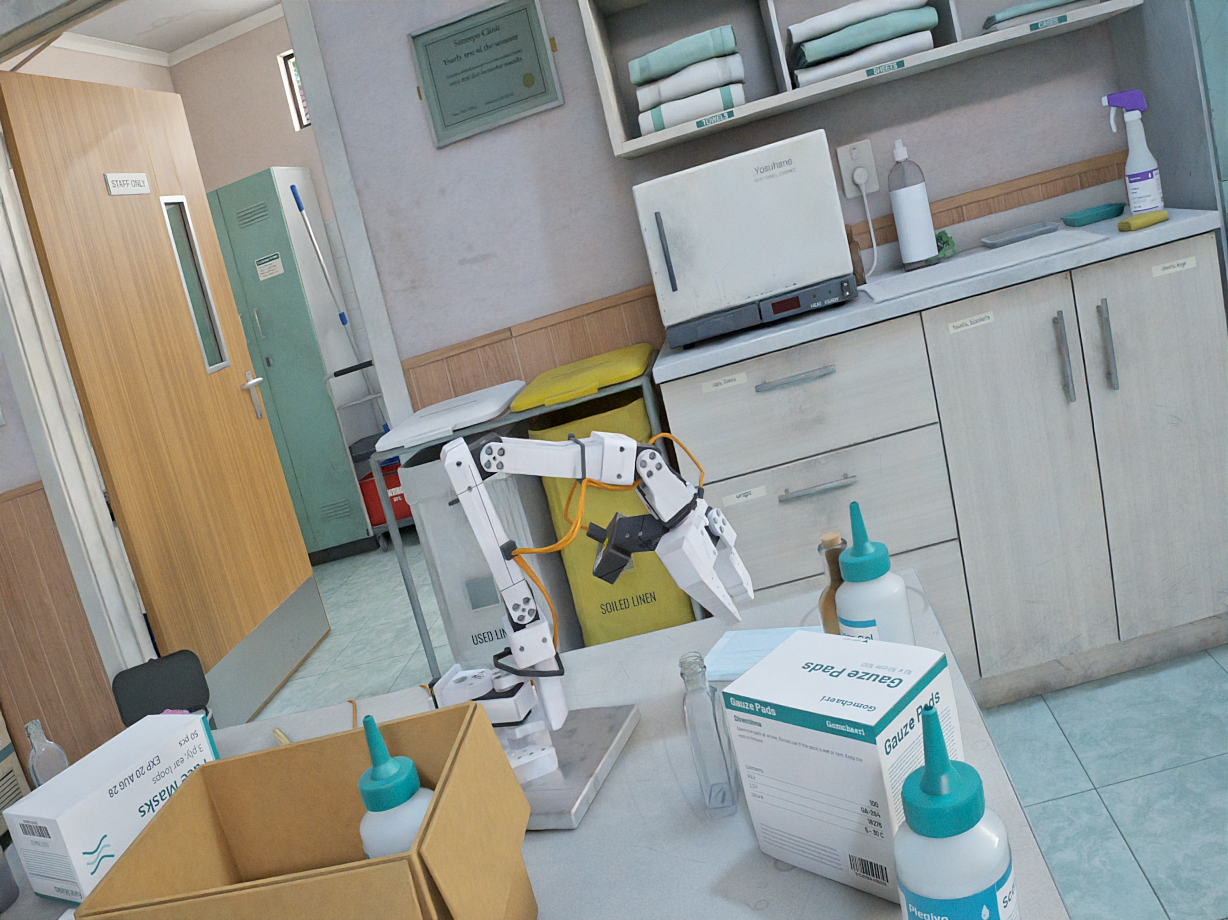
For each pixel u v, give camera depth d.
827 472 2.052
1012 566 2.047
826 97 2.268
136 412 3.175
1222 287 1.944
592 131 2.442
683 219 2.044
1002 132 2.323
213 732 1.182
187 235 3.732
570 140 2.453
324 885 0.491
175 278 3.556
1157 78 2.028
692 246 2.053
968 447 2.006
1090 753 1.912
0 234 2.725
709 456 2.075
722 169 2.013
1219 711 1.884
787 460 2.057
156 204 3.512
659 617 2.275
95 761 0.930
